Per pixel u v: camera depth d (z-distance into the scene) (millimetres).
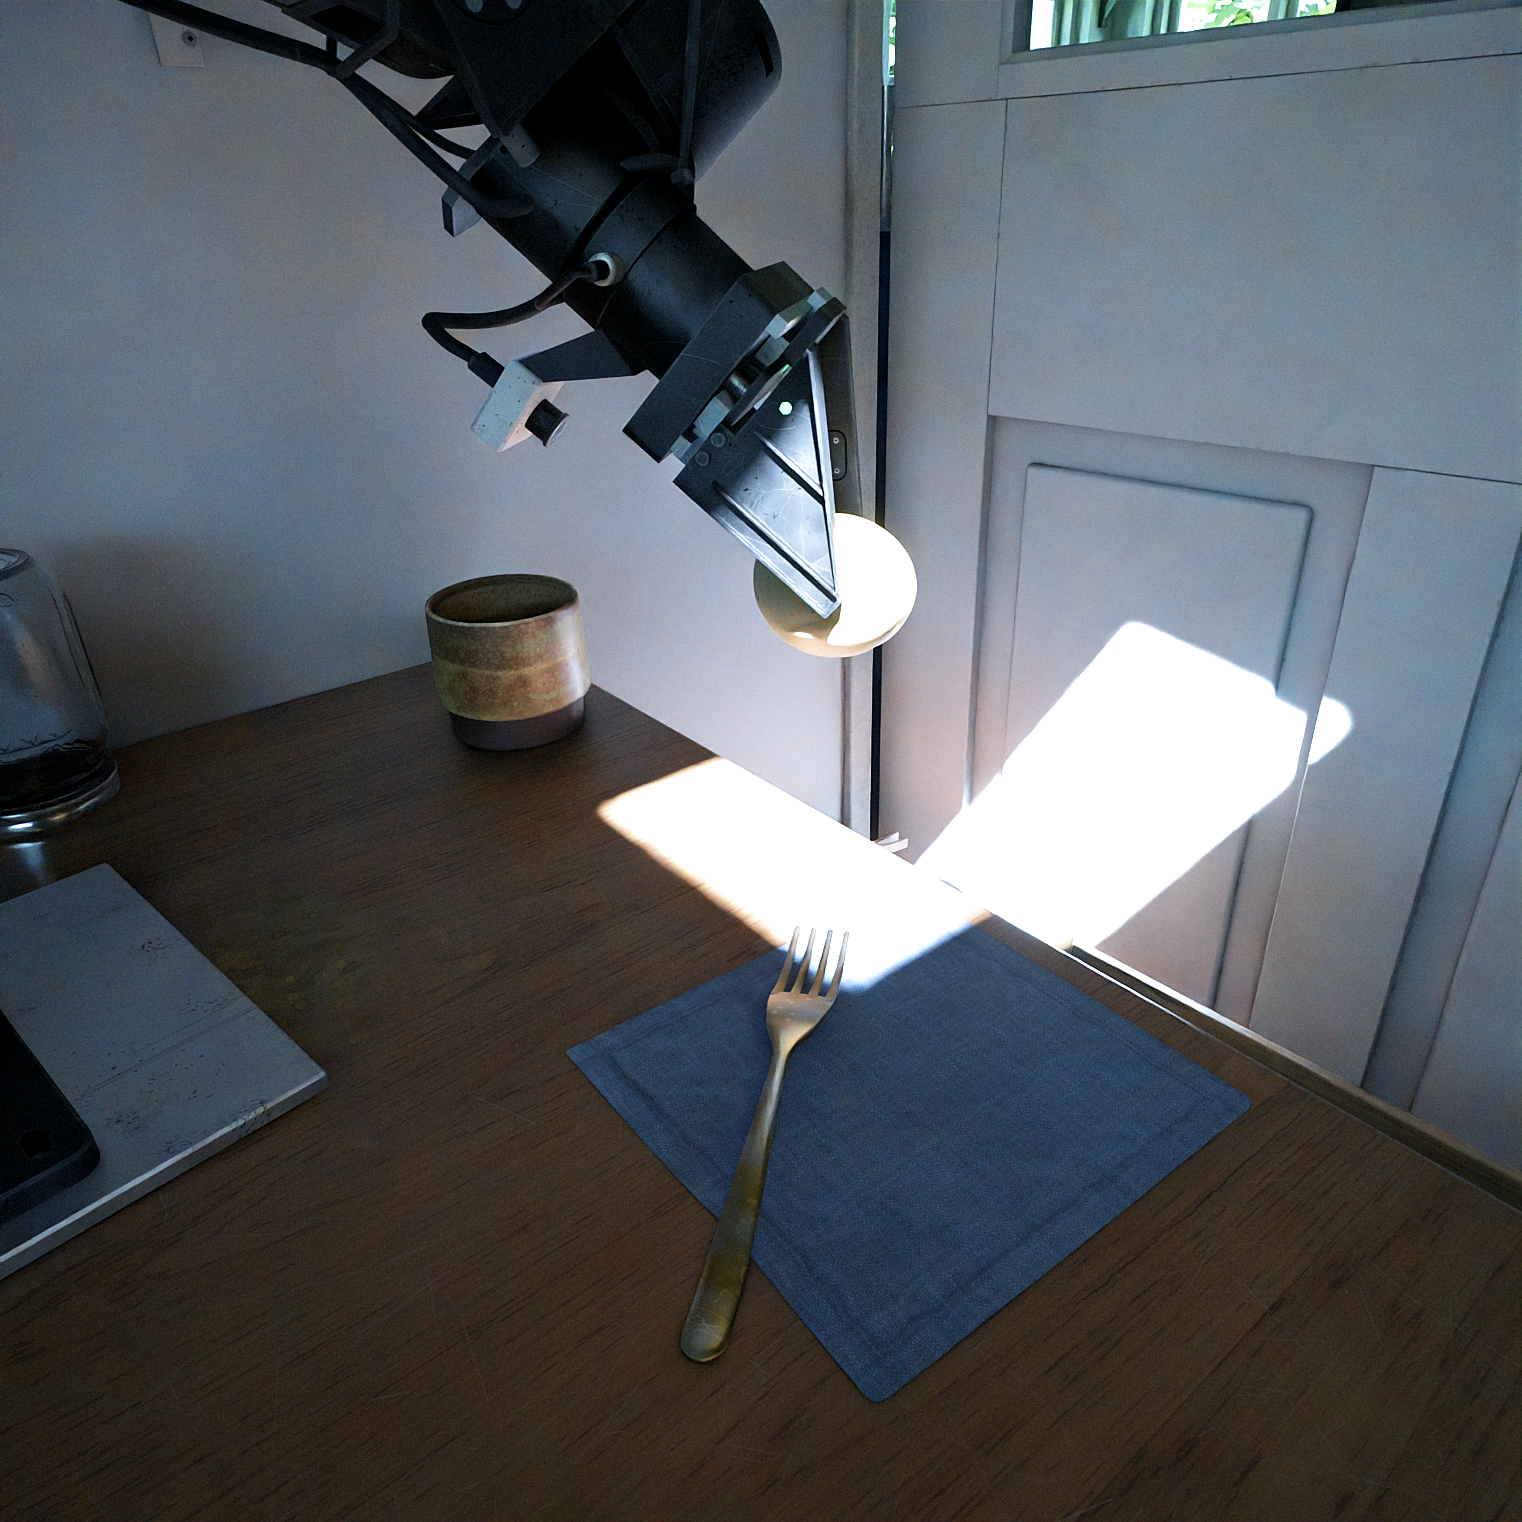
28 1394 306
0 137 554
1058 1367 302
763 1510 273
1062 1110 382
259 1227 352
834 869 521
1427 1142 700
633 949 472
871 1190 355
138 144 589
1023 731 1000
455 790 602
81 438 618
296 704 710
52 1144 361
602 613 873
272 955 477
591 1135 381
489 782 608
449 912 501
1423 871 787
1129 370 809
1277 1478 276
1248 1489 273
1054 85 776
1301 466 760
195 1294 331
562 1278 332
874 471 987
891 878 513
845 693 1077
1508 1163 821
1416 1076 856
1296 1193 350
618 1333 315
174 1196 364
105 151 581
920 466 971
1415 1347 304
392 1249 343
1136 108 743
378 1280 333
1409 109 639
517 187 409
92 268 595
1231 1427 287
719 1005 437
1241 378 755
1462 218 639
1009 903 1087
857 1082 397
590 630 871
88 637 654
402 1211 355
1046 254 823
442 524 765
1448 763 748
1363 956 839
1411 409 690
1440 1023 822
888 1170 362
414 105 665
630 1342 313
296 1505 278
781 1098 392
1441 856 784
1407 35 629
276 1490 281
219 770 632
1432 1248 331
